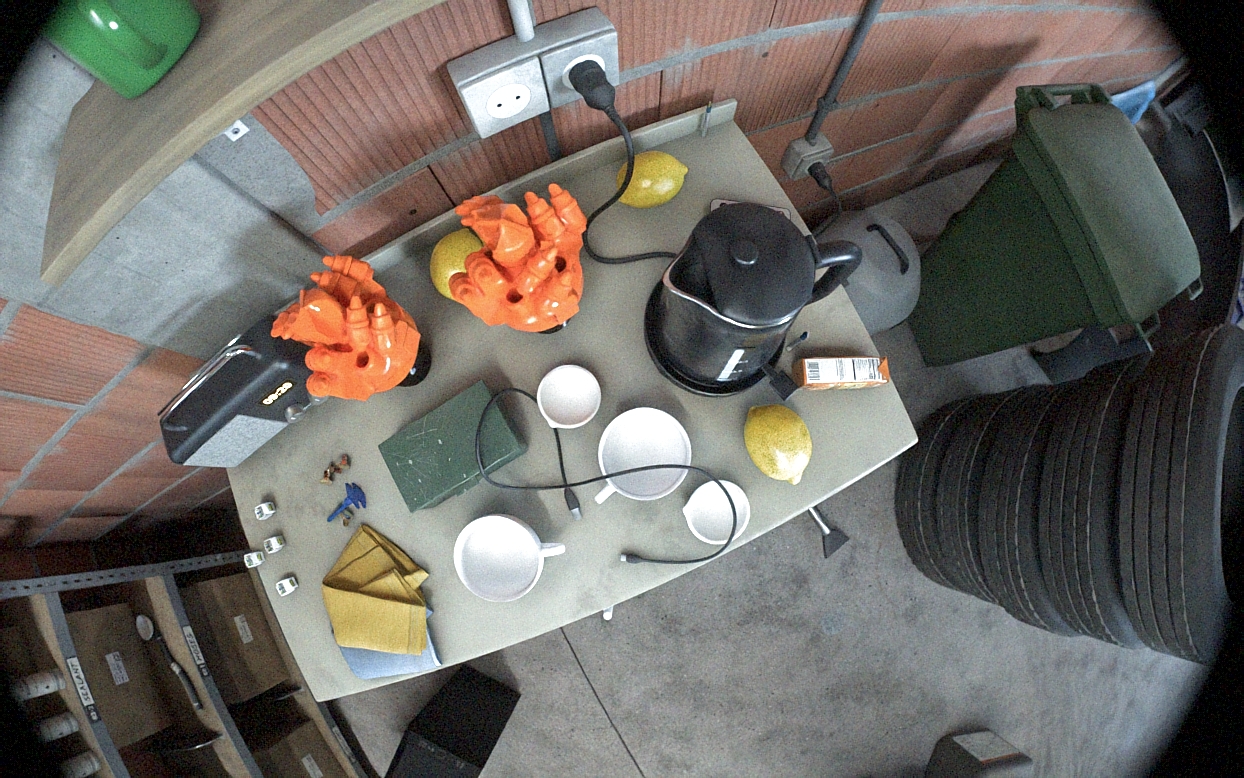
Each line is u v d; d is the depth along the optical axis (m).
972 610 1.318
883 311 1.113
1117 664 1.185
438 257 0.586
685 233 0.645
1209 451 0.366
